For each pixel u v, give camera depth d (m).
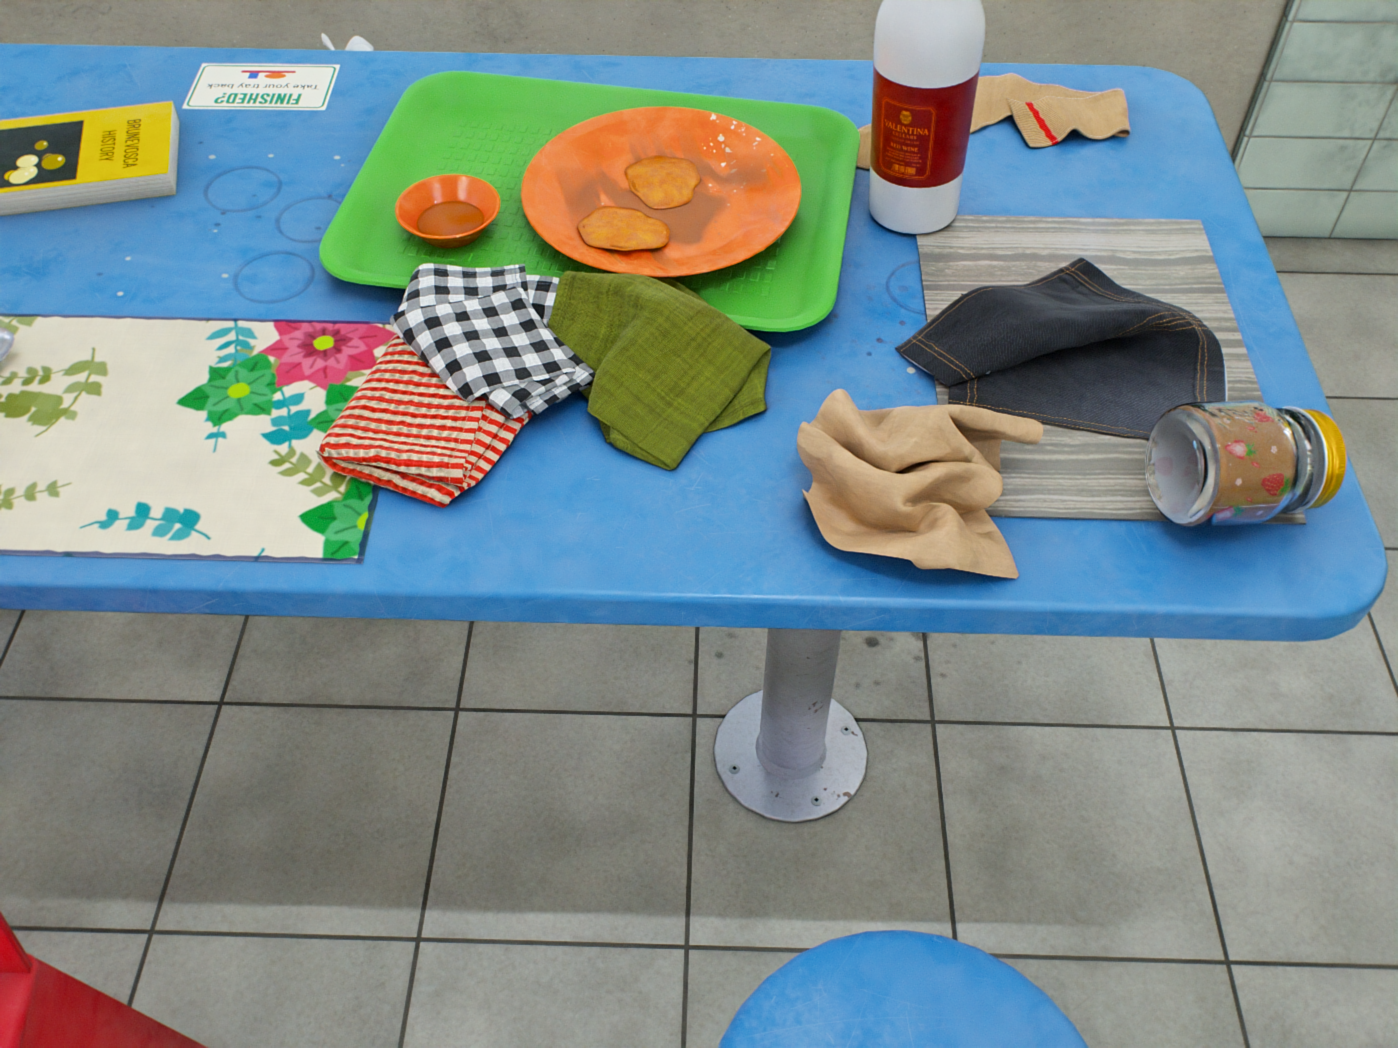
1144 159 1.164
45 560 0.869
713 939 1.481
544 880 1.525
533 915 1.498
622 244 1.056
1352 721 1.668
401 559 0.872
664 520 0.894
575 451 0.935
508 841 1.556
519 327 0.965
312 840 1.555
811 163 1.148
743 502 0.905
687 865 1.538
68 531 0.884
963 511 0.891
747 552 0.877
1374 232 2.278
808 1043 0.969
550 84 1.194
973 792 1.600
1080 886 1.524
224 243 1.082
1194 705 1.682
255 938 1.479
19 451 0.931
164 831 1.562
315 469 0.921
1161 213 1.115
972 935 1.485
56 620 1.757
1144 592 0.858
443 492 0.893
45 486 0.910
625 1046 1.405
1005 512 0.898
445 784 1.604
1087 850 1.553
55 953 1.466
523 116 1.191
